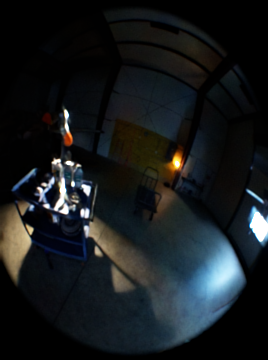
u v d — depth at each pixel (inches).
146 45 76.43
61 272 23.59
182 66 92.98
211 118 143.91
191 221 108.79
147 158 215.08
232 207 99.11
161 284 35.26
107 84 152.69
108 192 103.68
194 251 61.25
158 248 60.26
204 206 194.55
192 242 72.05
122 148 209.69
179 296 26.46
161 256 54.19
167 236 73.94
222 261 43.48
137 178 181.45
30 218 20.08
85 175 115.53
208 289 23.00
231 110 82.59
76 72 170.56
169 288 32.56
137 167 226.43
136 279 36.82
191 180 204.31
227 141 137.68
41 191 20.61
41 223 23.04
